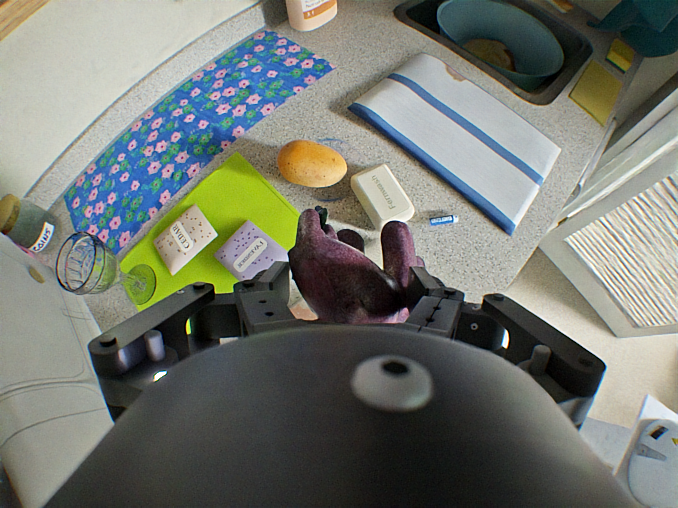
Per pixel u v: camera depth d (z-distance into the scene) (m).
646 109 0.579
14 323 0.202
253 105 0.500
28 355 0.195
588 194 0.906
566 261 1.186
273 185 0.453
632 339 1.133
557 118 0.470
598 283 1.083
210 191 0.455
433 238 0.417
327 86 0.505
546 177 0.435
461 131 0.458
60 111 0.391
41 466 0.142
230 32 0.530
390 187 0.409
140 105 0.507
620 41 0.501
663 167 0.566
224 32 0.520
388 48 0.530
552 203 0.422
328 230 0.162
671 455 0.336
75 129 0.439
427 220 0.425
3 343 0.179
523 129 0.456
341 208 0.436
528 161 0.436
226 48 0.556
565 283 1.249
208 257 0.425
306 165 0.400
